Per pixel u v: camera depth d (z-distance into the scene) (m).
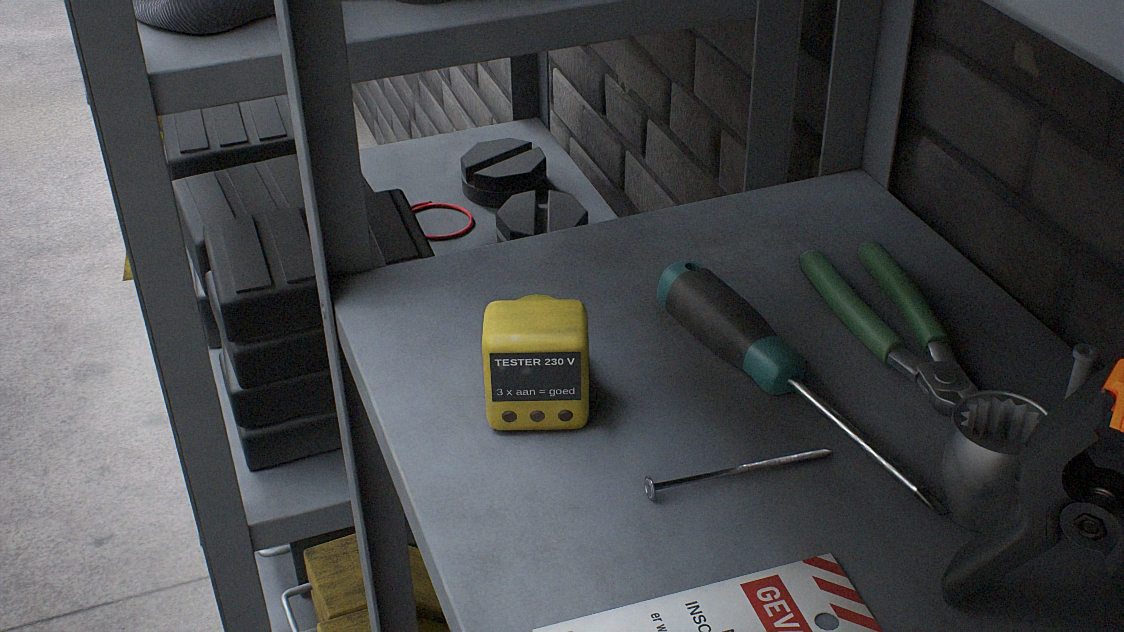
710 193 1.151
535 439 0.635
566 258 0.772
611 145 1.371
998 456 0.550
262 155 1.170
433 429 0.642
